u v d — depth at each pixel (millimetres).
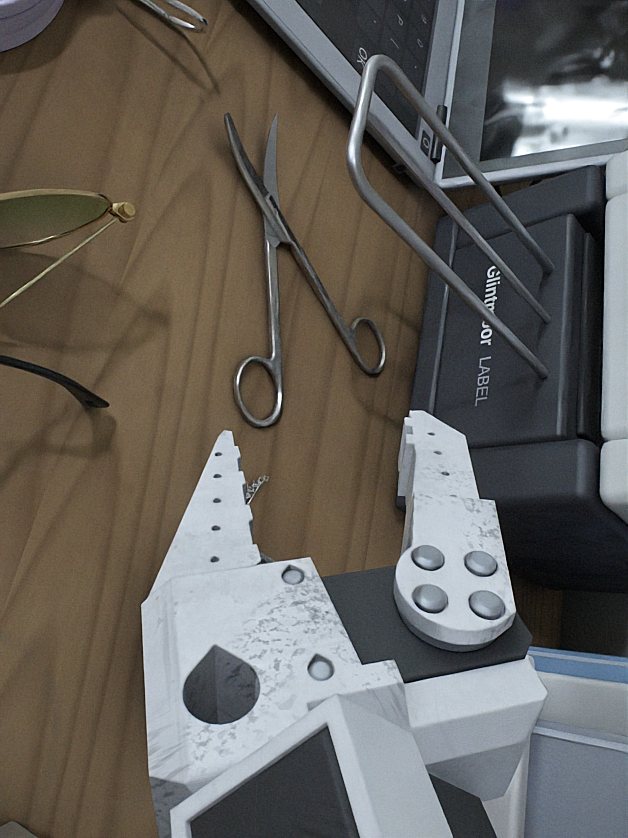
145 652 113
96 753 210
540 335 319
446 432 182
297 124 327
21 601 199
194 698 108
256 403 282
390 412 354
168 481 244
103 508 223
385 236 372
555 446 290
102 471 225
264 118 310
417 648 115
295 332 306
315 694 102
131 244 245
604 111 364
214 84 288
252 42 310
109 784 212
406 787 82
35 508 206
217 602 116
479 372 335
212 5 294
